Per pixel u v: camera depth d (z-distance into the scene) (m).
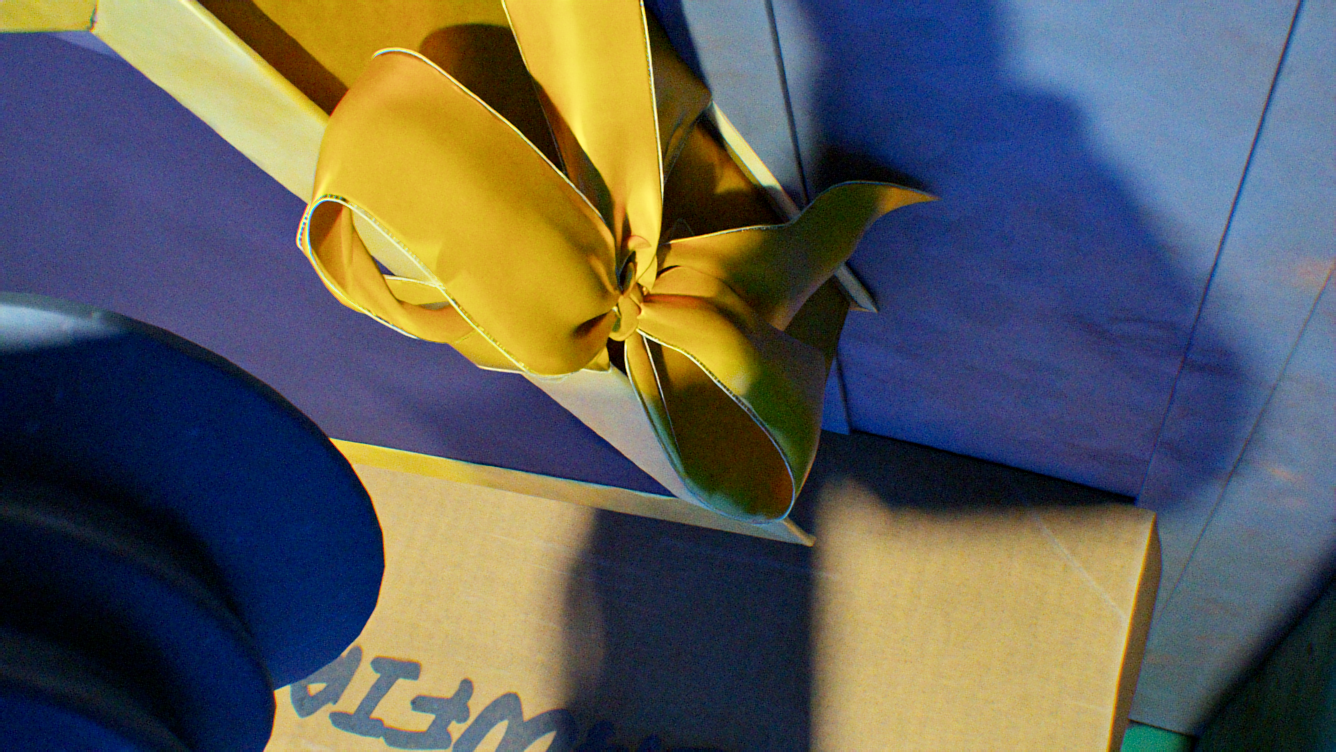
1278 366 0.409
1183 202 0.355
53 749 0.051
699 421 0.372
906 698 0.532
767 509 0.379
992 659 0.533
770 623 0.549
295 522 0.062
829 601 0.548
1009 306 0.434
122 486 0.058
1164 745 0.884
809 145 0.384
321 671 0.572
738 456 0.378
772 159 0.390
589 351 0.307
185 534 0.059
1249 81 0.305
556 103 0.307
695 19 0.341
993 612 0.539
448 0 0.303
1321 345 0.398
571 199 0.291
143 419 0.058
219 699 0.059
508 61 0.319
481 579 0.575
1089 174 0.356
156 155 0.310
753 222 0.406
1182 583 0.623
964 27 0.318
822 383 0.374
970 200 0.385
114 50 0.269
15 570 0.054
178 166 0.312
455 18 0.305
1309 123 0.306
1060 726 0.523
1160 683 0.791
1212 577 0.604
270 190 0.309
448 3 0.303
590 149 0.308
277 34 0.268
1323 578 0.565
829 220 0.380
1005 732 0.524
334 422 0.476
